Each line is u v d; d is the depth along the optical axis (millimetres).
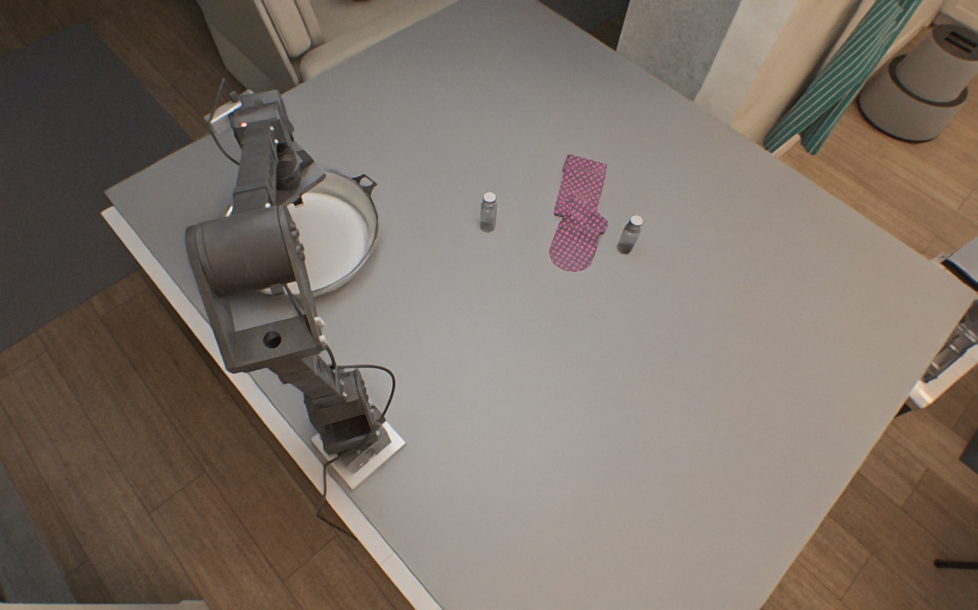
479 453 972
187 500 1704
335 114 1341
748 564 905
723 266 1184
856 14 1702
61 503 1679
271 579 1613
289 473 1759
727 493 958
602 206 1244
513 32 1519
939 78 2378
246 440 1801
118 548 1629
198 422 1821
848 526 1761
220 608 1570
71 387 1854
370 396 1011
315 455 957
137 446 1773
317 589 1607
